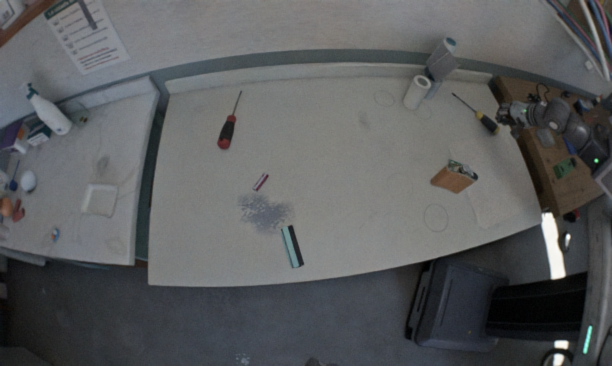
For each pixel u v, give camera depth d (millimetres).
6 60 343
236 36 602
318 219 579
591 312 265
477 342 903
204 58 650
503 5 490
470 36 625
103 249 489
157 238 542
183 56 626
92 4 374
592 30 144
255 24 577
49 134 621
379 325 1195
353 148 659
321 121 692
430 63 638
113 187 549
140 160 602
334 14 573
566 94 775
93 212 520
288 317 1211
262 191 603
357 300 1256
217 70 701
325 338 1166
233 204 587
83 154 598
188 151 643
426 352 1112
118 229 514
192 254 533
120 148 609
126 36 507
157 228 553
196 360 1069
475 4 510
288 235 538
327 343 1154
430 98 743
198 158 635
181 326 1147
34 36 352
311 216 582
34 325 919
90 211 521
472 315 969
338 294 1269
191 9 497
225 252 540
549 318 543
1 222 454
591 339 217
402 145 669
